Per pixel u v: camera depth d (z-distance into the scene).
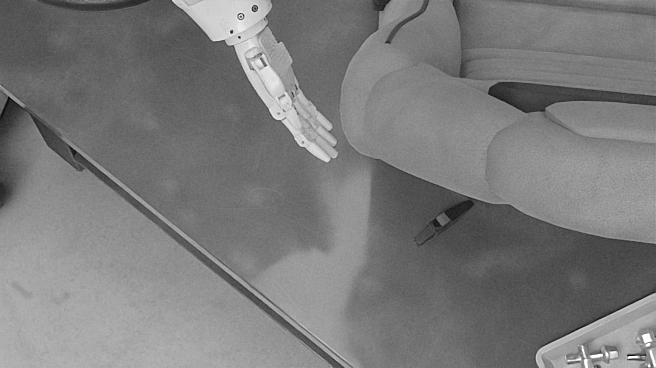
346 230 2.292
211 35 2.011
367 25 2.364
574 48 2.216
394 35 1.699
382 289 2.272
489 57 2.010
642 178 1.392
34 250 3.078
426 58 1.715
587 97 1.589
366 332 2.258
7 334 3.041
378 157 1.669
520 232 2.290
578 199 1.403
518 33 2.220
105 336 3.039
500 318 2.262
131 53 2.356
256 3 1.988
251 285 2.276
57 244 3.080
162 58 2.354
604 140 1.420
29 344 3.036
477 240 2.288
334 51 2.355
